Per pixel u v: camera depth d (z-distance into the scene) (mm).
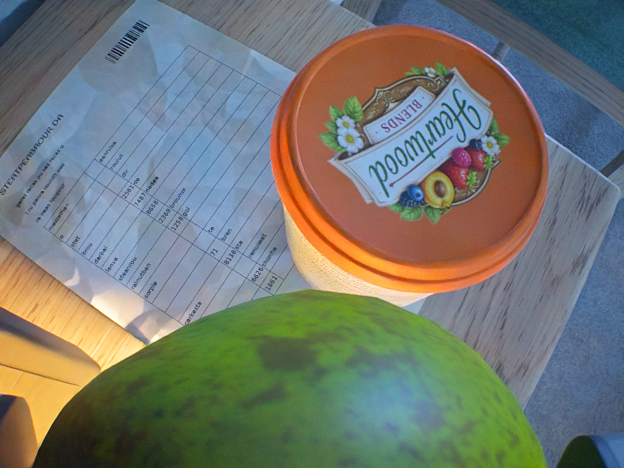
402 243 216
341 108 229
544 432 876
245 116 347
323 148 223
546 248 345
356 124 228
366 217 217
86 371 224
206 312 312
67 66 346
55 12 357
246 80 354
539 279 339
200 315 312
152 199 327
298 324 51
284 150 222
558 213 353
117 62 349
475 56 244
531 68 1070
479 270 221
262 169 339
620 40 509
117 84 345
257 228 329
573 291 340
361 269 218
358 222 217
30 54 346
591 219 355
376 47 239
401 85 235
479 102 237
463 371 52
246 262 322
